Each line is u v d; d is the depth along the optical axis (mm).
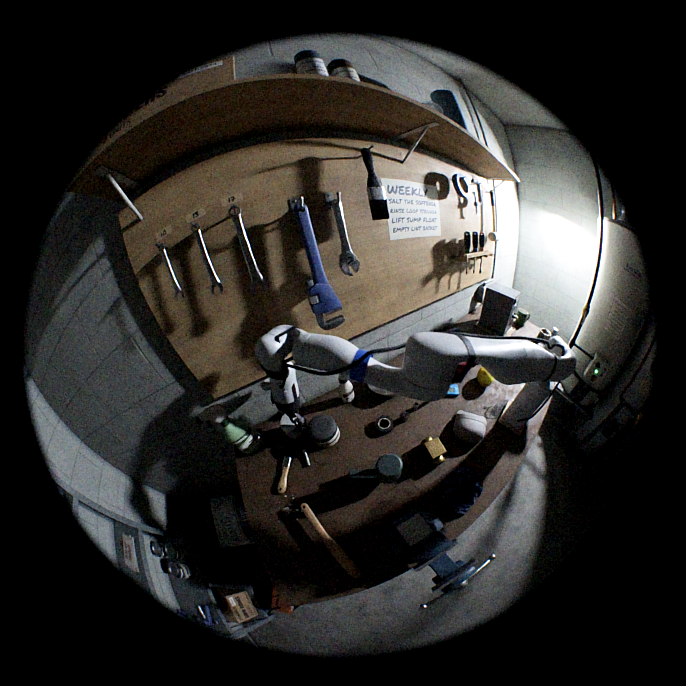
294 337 382
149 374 348
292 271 421
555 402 905
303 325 512
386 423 563
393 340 752
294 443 551
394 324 707
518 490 571
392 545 239
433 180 416
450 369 230
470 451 399
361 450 503
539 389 277
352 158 305
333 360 307
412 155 339
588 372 387
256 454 531
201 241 257
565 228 430
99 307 176
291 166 272
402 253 532
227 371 466
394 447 488
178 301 314
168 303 301
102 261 136
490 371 246
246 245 307
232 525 562
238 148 197
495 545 326
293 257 404
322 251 427
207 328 384
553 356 195
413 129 219
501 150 384
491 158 251
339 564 218
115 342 245
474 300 955
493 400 503
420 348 241
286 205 326
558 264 680
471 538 471
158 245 198
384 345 741
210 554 401
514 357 214
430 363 232
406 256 545
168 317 315
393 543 243
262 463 501
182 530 465
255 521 327
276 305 447
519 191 651
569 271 589
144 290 249
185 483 630
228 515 615
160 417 417
